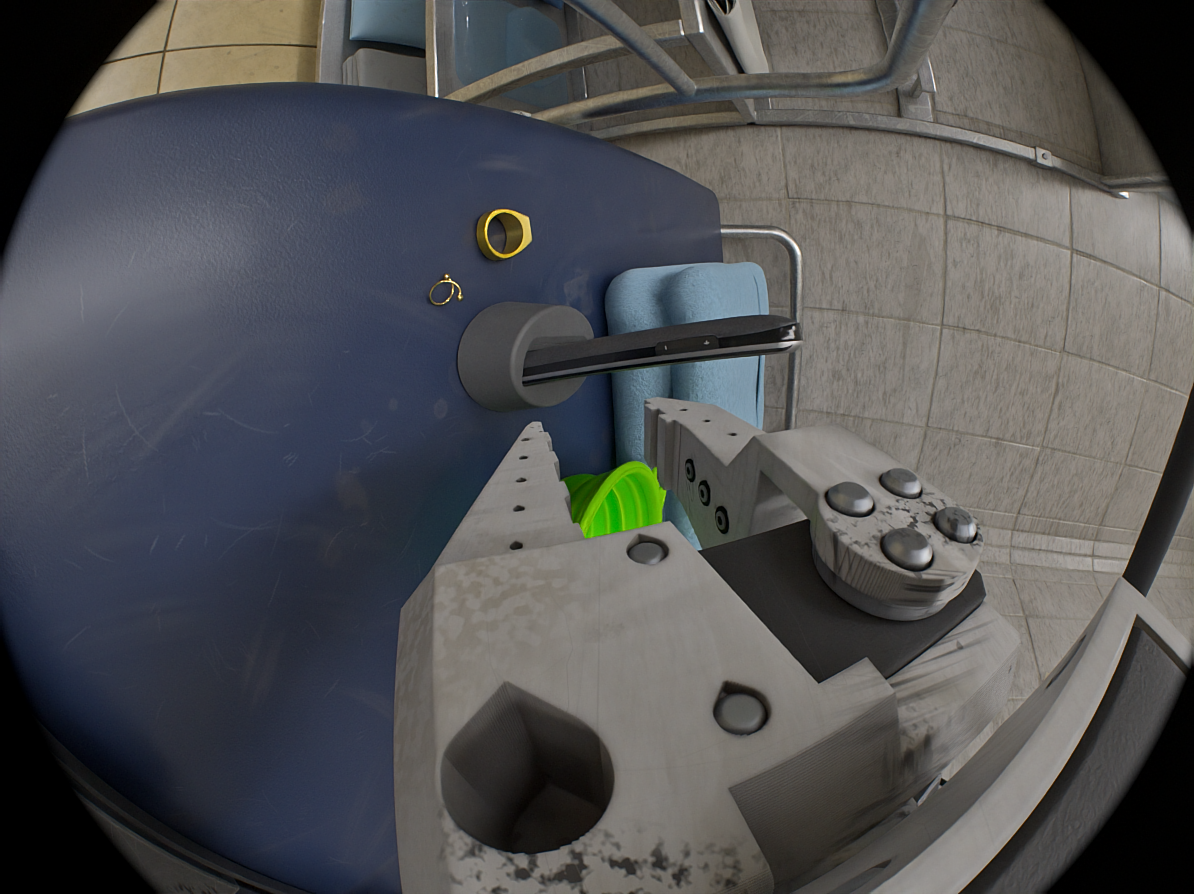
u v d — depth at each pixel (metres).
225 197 0.073
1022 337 0.492
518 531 0.059
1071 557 0.519
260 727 0.094
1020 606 0.509
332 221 0.109
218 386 0.086
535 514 0.063
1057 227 0.359
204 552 0.084
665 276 0.281
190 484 0.080
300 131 0.086
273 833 0.084
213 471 0.087
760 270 0.422
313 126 0.089
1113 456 0.421
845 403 0.737
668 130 0.639
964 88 0.340
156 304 0.063
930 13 0.067
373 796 0.138
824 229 0.617
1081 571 0.490
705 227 0.501
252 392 0.097
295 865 0.086
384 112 0.112
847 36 0.401
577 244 0.242
